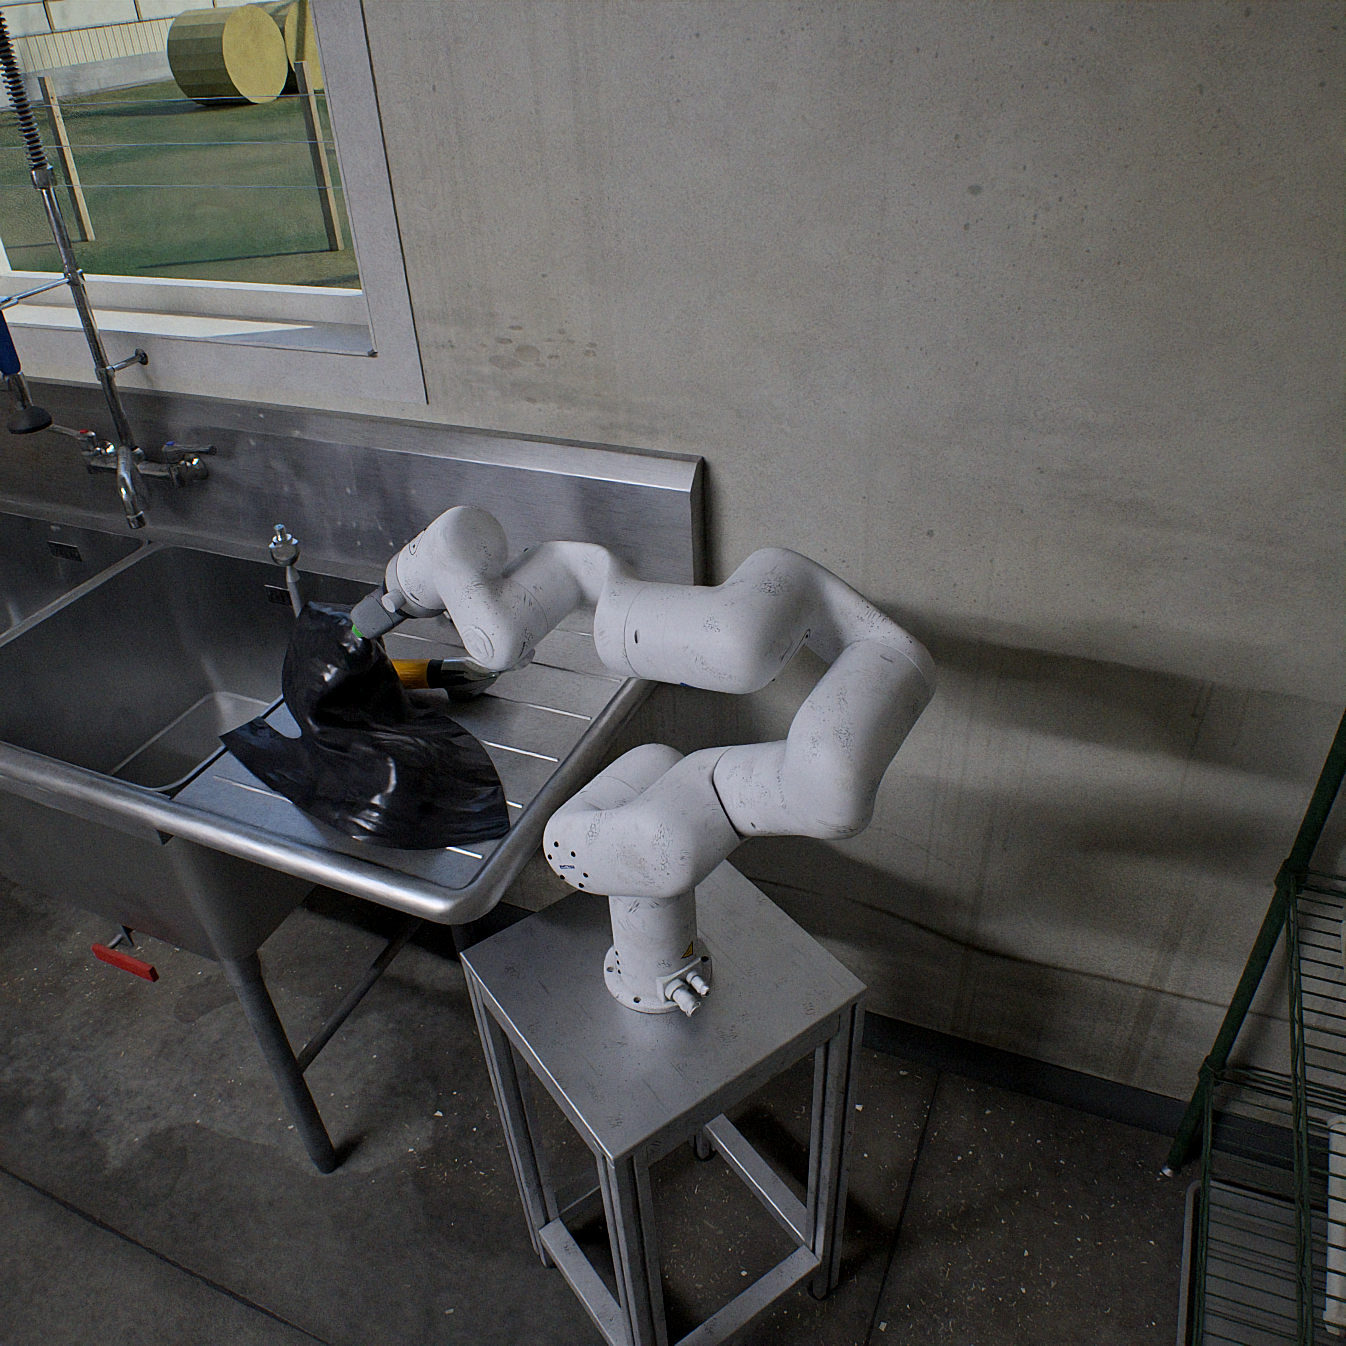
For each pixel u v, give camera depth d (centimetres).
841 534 144.1
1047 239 114.4
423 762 123.6
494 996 122.6
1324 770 126.5
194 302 178.8
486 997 126.1
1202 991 161.8
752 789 93.1
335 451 165.0
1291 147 100.9
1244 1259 162.3
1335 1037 156.5
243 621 190.0
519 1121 144.0
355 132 139.1
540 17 122.4
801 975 123.3
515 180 134.7
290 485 172.8
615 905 114.7
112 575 178.2
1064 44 103.9
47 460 194.5
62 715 173.5
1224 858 147.6
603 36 120.9
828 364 132.0
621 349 142.0
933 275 121.3
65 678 172.8
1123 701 140.8
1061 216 112.7
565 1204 162.5
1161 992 165.0
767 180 122.7
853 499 140.6
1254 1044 163.4
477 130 133.0
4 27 141.9
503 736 137.5
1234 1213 168.4
